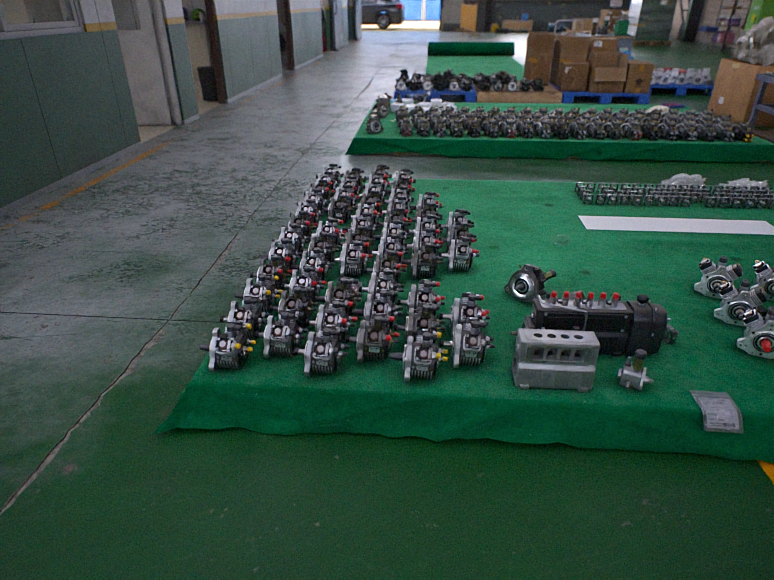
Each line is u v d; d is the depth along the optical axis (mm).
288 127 5824
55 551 1345
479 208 3105
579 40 7290
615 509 1449
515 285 2139
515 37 19479
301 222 2597
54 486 1525
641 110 5058
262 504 1468
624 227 2828
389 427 1675
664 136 4595
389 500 1478
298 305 1893
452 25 23035
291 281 2089
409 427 1668
